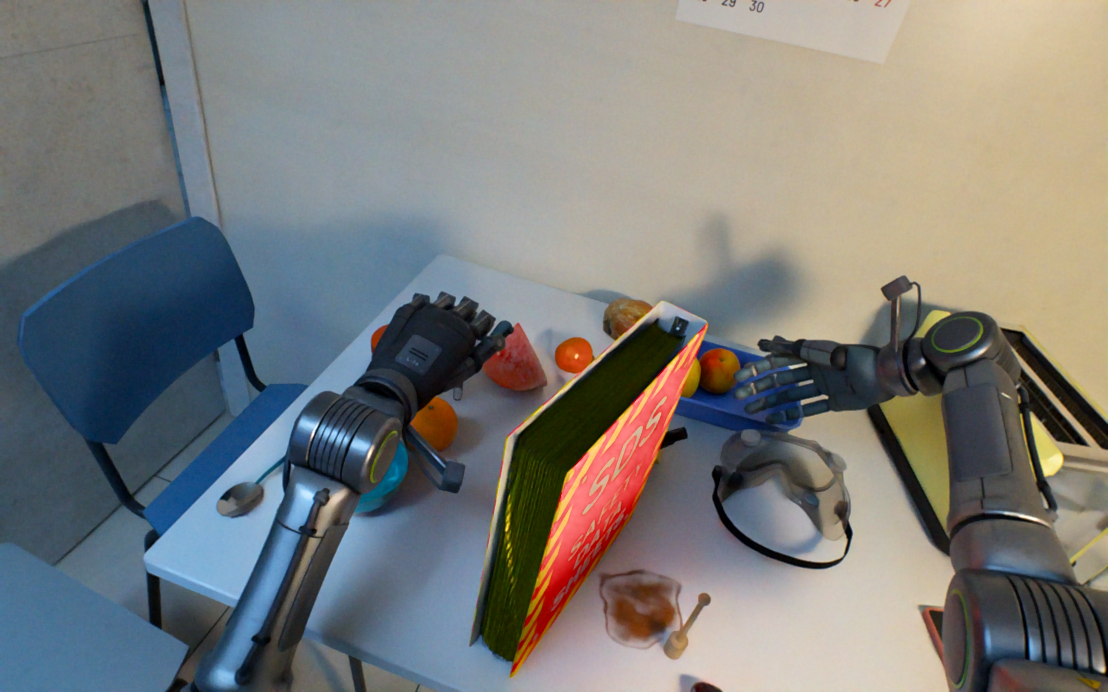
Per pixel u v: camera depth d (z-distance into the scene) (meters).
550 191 1.133
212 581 0.649
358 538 0.716
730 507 0.840
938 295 1.029
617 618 0.687
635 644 0.668
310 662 1.294
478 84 1.063
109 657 0.836
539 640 0.648
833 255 1.045
